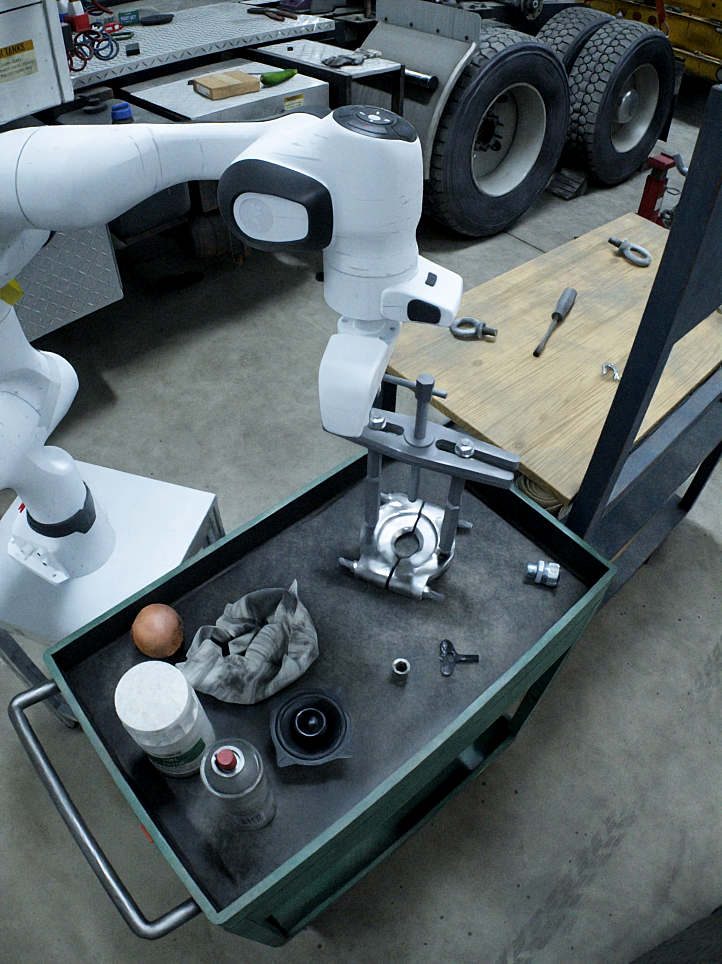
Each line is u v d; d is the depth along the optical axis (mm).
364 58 2305
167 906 1304
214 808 750
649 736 1580
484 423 1092
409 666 844
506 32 2575
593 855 1383
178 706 671
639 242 1552
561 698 1665
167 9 8556
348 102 2249
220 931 1273
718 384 1212
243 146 614
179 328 2740
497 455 815
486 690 801
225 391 2466
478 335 1233
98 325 2768
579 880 1344
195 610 940
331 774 783
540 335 1261
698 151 572
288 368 2557
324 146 489
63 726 1590
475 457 831
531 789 1502
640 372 776
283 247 545
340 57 2270
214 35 2472
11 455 872
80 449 2263
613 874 1348
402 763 793
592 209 3604
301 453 2254
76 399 2442
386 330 641
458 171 2793
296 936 1273
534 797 1488
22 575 1142
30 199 568
